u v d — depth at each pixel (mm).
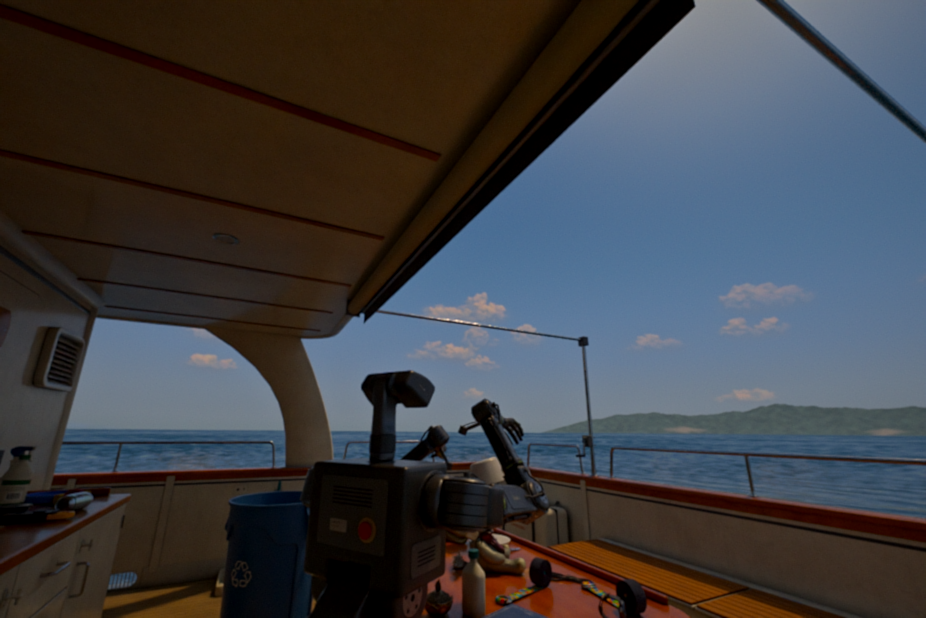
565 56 836
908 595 1659
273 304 2803
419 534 811
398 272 2043
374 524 804
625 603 1103
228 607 2328
